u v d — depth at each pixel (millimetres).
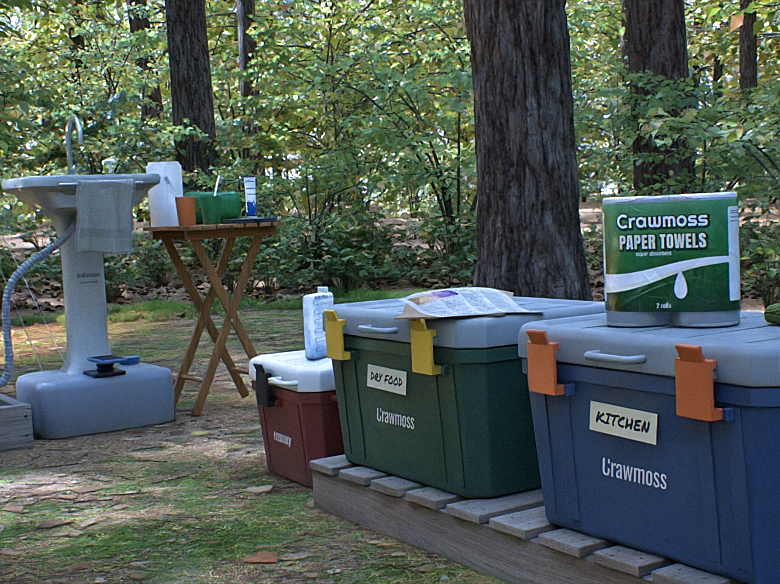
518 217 5281
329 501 2695
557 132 5257
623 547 1957
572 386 1992
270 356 3182
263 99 20362
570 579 2010
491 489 2300
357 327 2552
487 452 2287
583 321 2175
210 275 4063
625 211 2012
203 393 4084
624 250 2019
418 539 2396
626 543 1950
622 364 1832
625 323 2032
